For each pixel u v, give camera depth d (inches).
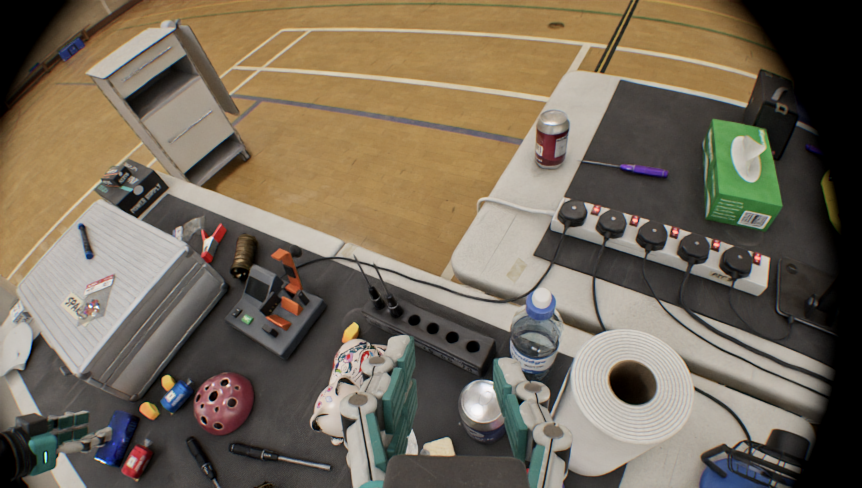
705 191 27.34
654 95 35.07
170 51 71.03
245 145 101.87
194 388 27.90
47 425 18.06
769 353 20.50
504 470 3.17
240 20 171.97
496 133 81.75
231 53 147.05
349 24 135.05
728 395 19.97
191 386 28.06
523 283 27.03
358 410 5.62
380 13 134.96
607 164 30.91
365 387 6.40
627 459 15.01
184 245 28.11
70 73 220.51
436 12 125.05
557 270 27.01
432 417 23.13
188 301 29.50
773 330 20.99
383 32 124.09
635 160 30.91
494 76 94.55
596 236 26.59
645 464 19.25
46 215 111.26
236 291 32.39
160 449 25.66
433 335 24.04
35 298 29.44
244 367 27.99
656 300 24.14
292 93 112.81
